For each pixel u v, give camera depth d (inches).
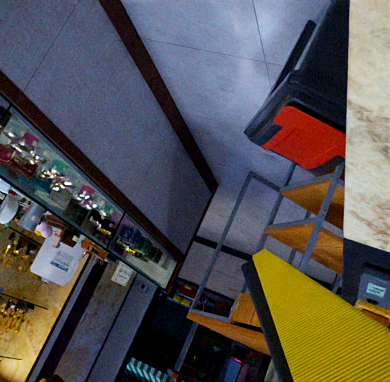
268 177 119.42
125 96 86.62
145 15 78.27
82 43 72.71
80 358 189.91
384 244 21.07
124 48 82.27
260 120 56.30
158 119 99.40
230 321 89.42
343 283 30.50
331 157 51.76
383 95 11.74
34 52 64.92
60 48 68.97
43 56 66.55
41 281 174.18
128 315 232.59
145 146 97.91
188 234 131.81
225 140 109.96
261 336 76.87
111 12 76.26
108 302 196.88
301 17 63.77
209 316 98.96
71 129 76.17
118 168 91.41
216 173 132.54
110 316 201.89
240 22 69.91
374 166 15.13
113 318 204.79
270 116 52.44
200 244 214.06
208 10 70.47
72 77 72.92
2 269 154.59
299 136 51.02
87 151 81.44
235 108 94.16
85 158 81.19
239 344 320.55
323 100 47.20
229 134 106.15
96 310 190.15
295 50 62.00
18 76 63.68
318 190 87.40
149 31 82.07
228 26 71.91
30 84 65.93
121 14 78.61
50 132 71.86
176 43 81.96
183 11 73.15
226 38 74.81
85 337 188.64
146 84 91.59
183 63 86.95
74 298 173.73
